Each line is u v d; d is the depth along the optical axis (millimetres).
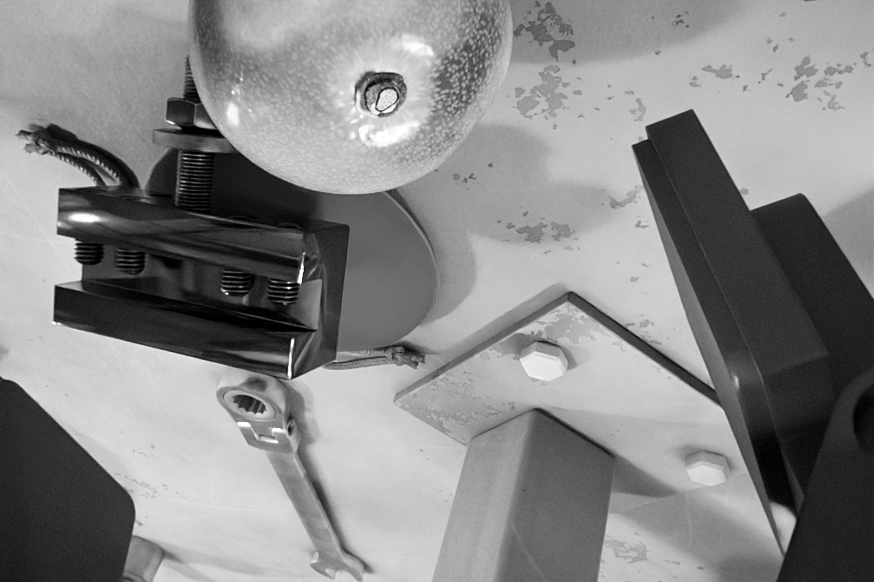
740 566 389
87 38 251
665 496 350
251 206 258
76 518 121
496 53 178
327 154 176
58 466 121
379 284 272
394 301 278
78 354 393
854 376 76
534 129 236
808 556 61
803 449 73
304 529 479
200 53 172
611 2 203
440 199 264
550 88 225
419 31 165
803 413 73
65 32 251
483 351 308
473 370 318
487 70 177
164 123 269
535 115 232
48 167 299
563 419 327
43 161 297
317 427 389
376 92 166
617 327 286
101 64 257
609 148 235
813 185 227
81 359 396
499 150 244
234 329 239
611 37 210
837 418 68
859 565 60
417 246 270
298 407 380
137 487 493
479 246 276
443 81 172
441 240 278
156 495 494
